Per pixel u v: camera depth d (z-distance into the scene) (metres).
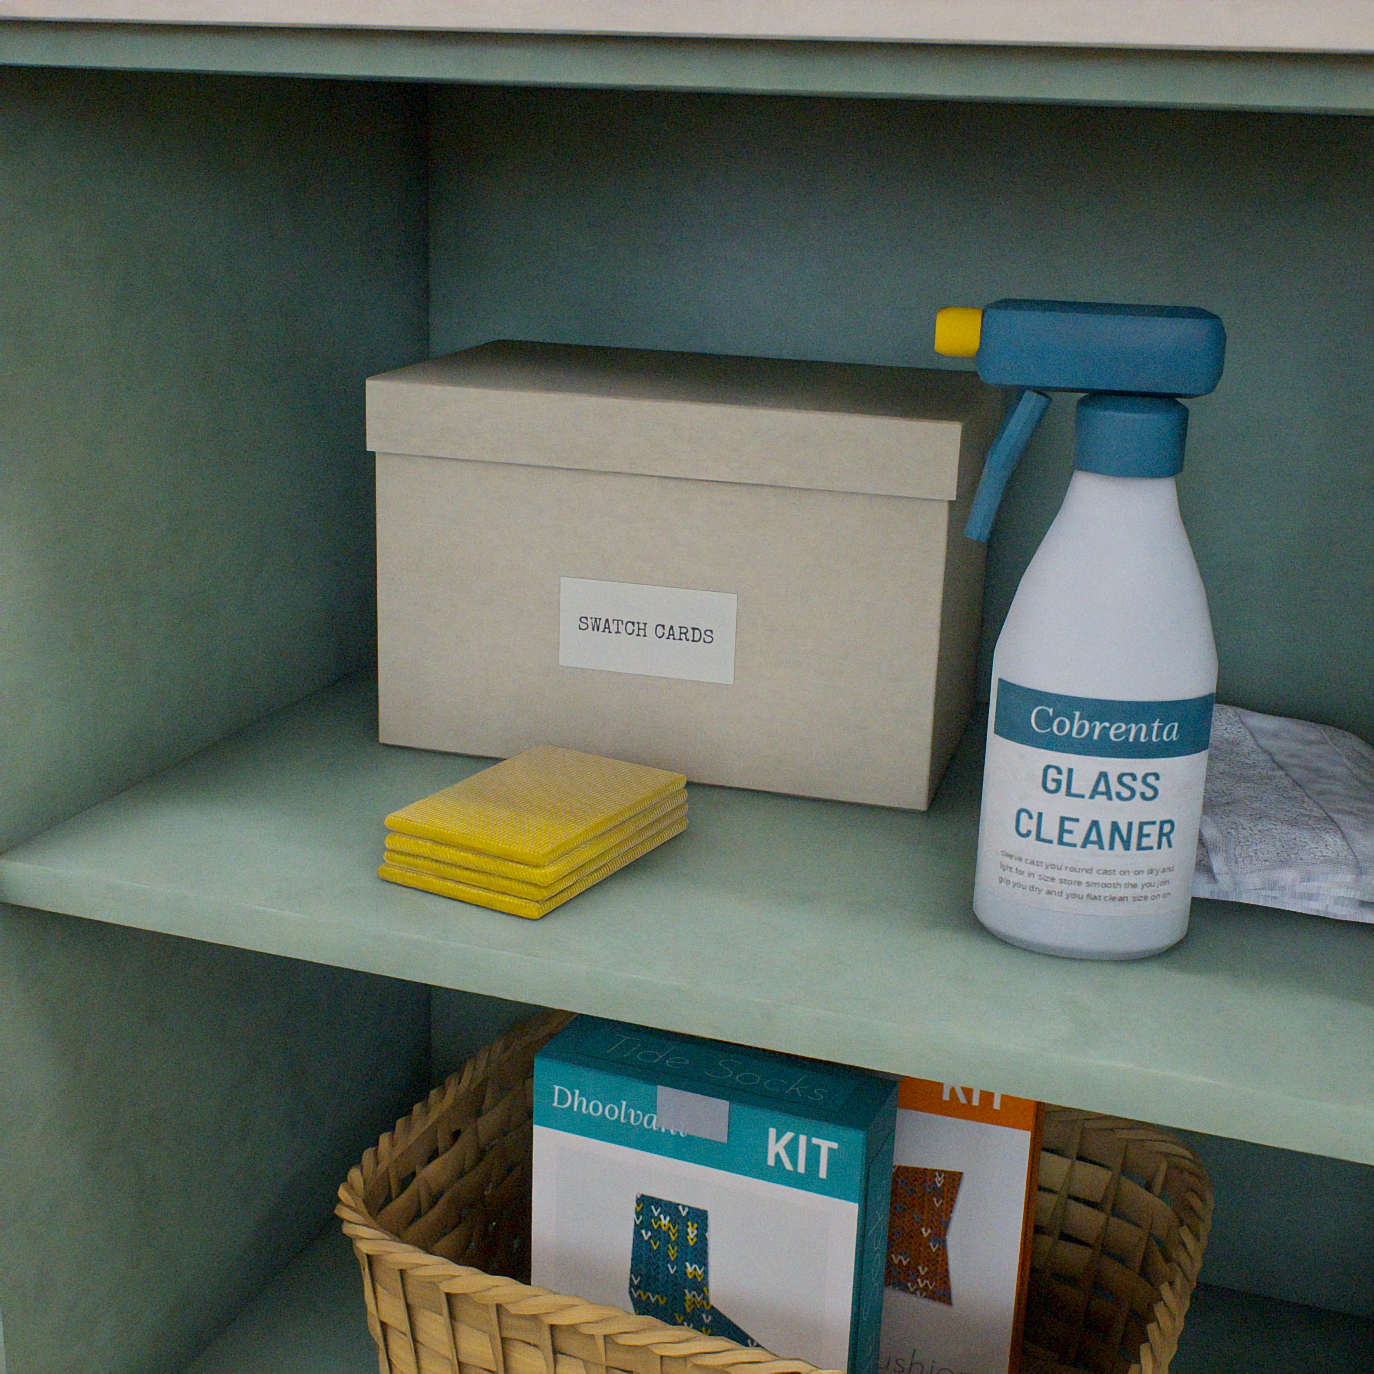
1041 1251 0.917
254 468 0.853
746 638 0.793
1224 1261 0.983
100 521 0.753
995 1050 0.603
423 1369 0.789
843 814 0.791
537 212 0.959
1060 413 0.900
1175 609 0.631
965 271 0.898
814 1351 0.772
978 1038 0.605
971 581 0.860
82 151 0.714
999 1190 0.816
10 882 0.717
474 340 0.988
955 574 0.800
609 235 0.950
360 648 0.968
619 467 0.785
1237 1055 0.599
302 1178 0.981
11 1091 0.746
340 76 0.620
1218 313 0.866
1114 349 0.616
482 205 0.968
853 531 0.769
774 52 0.531
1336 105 0.489
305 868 0.717
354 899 0.691
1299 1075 0.588
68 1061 0.778
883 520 0.765
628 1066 0.782
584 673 0.816
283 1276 0.969
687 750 0.813
